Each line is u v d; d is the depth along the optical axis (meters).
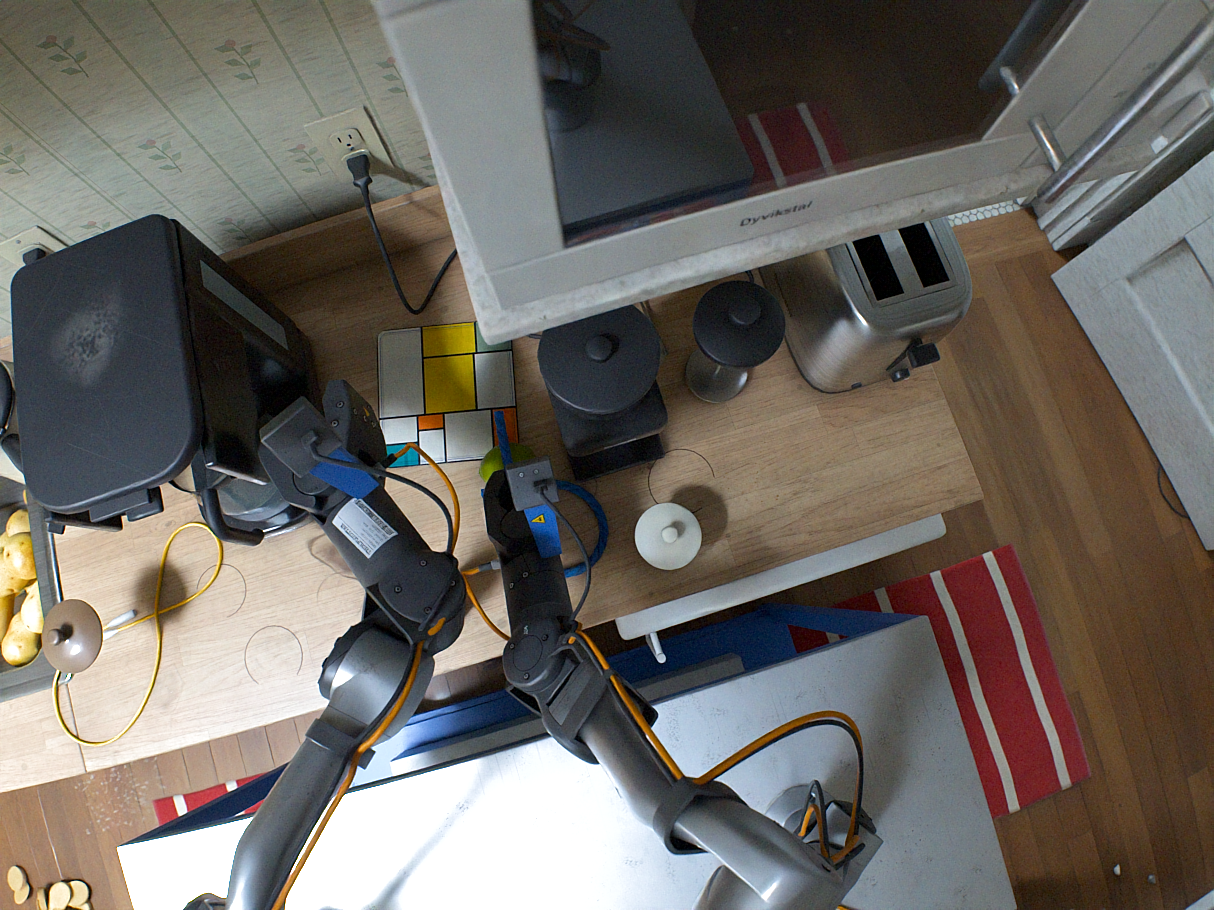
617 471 0.840
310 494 0.570
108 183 0.654
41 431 0.534
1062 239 1.840
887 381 0.874
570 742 0.541
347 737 0.459
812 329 0.782
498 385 0.871
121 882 1.565
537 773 0.786
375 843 0.770
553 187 0.288
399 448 0.856
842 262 0.700
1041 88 0.314
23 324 0.553
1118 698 1.653
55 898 1.496
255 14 0.537
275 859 0.406
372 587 0.528
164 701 0.799
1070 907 1.554
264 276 0.858
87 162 0.616
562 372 0.633
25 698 0.796
